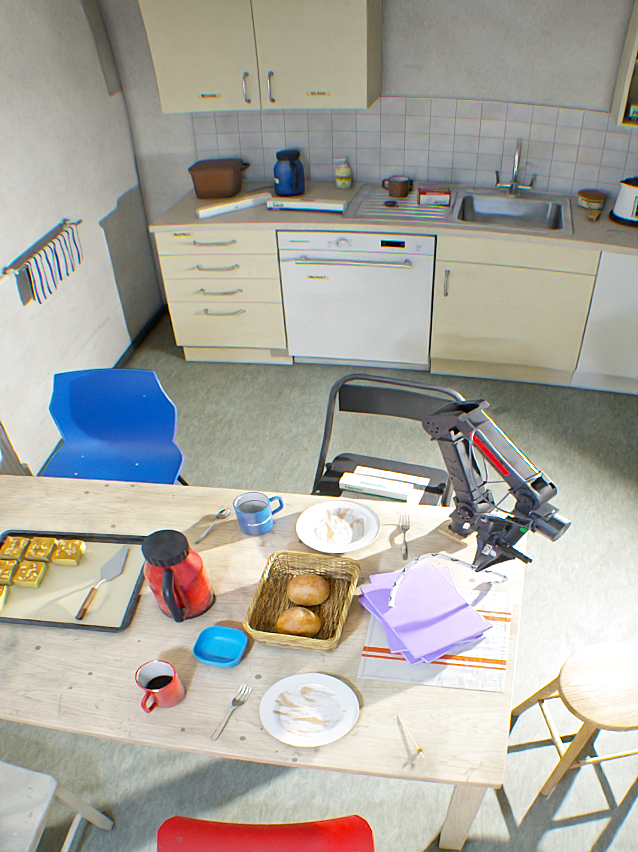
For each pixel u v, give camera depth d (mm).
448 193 2827
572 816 2190
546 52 2413
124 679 1631
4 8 1987
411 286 3004
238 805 2197
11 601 1752
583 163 2851
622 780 2263
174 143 2923
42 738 2306
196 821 1722
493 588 1804
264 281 3046
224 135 2874
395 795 2232
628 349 3150
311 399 3370
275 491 3003
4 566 1784
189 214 2846
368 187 3010
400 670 1661
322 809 2198
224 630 1679
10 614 1728
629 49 2218
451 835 1973
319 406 3338
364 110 2727
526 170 2929
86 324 3088
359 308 3136
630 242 2704
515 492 1630
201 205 2911
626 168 2838
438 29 2380
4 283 2192
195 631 1715
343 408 2382
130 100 2723
